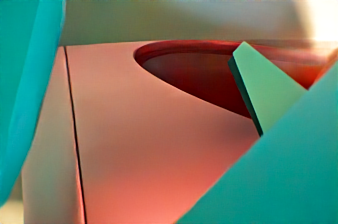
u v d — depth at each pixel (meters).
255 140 0.100
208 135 0.100
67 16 0.156
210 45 0.139
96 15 0.157
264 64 0.088
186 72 0.155
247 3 0.162
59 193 0.093
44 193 0.094
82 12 0.156
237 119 0.102
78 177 0.093
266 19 0.165
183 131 0.099
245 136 0.101
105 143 0.096
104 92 0.103
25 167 0.101
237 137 0.100
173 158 0.097
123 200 0.092
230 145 0.099
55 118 0.099
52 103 0.102
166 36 0.162
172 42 0.130
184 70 0.154
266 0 0.163
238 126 0.101
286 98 0.075
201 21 0.162
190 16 0.161
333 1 0.166
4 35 0.050
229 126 0.101
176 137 0.099
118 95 0.103
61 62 0.112
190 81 0.159
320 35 0.169
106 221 0.091
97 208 0.091
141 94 0.104
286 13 0.165
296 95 0.073
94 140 0.096
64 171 0.094
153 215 0.093
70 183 0.093
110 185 0.093
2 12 0.058
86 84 0.105
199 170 0.096
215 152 0.098
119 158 0.095
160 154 0.097
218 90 0.164
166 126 0.100
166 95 0.104
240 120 0.102
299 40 0.169
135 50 0.118
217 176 0.096
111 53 0.116
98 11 0.157
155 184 0.094
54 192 0.093
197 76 0.158
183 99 0.104
